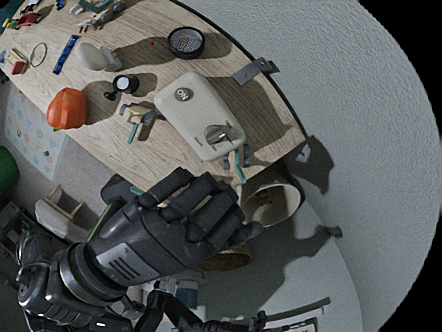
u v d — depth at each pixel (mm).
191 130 183
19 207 1691
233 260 933
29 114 799
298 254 670
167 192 92
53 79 202
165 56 190
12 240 1381
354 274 258
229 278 892
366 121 73
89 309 69
